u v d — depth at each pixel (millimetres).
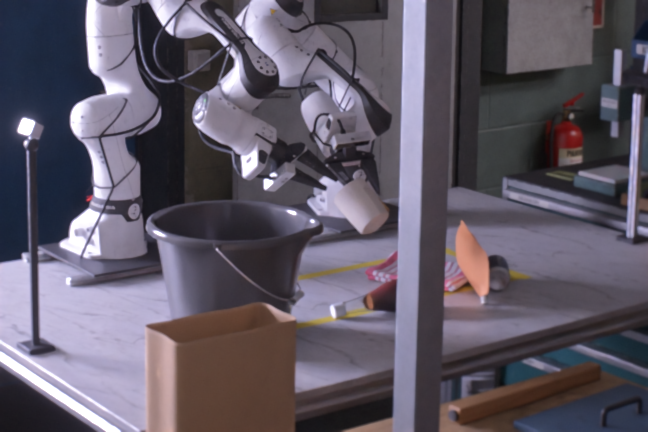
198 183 5446
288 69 3721
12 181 5257
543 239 3901
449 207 4238
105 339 3115
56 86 5308
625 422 2667
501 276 3445
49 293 3423
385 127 3664
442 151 1695
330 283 3518
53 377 2901
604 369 4188
